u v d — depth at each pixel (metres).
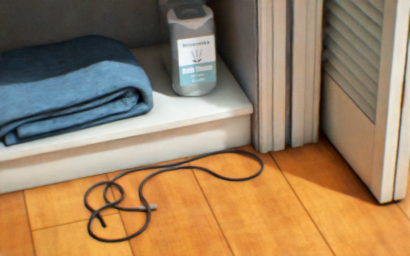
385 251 1.748
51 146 1.917
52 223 1.870
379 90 1.752
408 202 1.879
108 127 1.962
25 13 2.153
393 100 1.722
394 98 1.720
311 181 1.958
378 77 1.761
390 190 1.848
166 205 1.907
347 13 1.859
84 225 1.860
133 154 2.012
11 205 1.930
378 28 1.727
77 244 1.808
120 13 2.225
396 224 1.818
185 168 2.022
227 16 2.094
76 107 1.934
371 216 1.844
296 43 1.922
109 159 2.000
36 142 1.923
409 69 1.693
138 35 2.272
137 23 2.253
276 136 2.041
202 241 1.799
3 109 1.898
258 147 2.066
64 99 1.912
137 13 2.238
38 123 1.922
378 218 1.837
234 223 1.844
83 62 2.019
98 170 2.007
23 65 2.060
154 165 2.024
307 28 1.916
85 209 1.907
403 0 1.605
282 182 1.960
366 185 1.913
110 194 1.949
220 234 1.815
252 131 2.070
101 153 1.985
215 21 2.216
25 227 1.863
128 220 1.868
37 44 2.205
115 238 1.819
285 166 2.011
